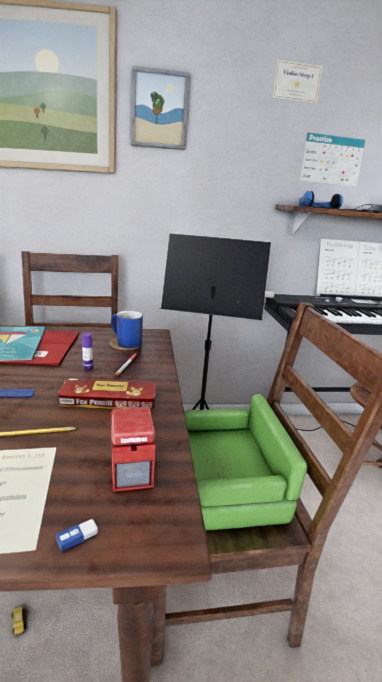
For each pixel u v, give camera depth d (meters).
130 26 1.366
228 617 0.904
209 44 1.420
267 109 1.536
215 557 0.778
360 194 1.721
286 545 0.812
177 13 1.366
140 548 0.467
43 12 1.307
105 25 1.347
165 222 1.673
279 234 1.753
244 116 1.537
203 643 0.991
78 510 0.516
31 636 0.972
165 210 1.652
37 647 0.947
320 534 0.804
